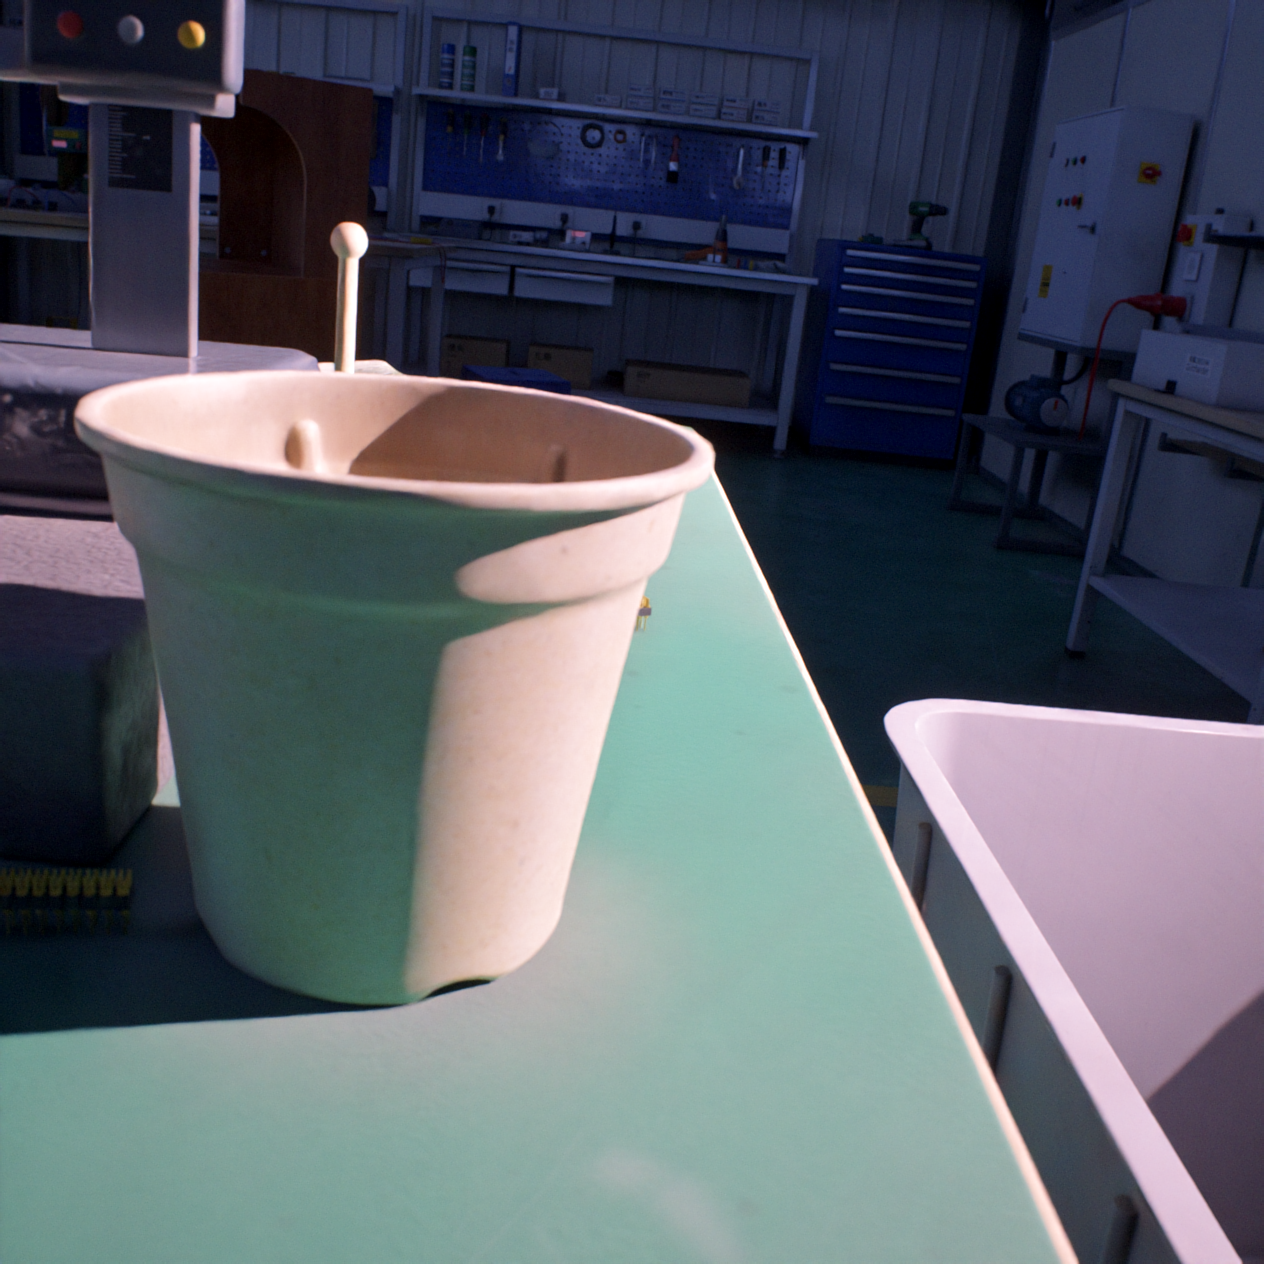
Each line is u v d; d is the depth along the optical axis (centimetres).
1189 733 79.2
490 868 17.4
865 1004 19.2
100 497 27.7
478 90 562.1
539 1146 15.4
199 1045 16.6
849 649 287.7
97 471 27.0
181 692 16.6
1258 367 241.0
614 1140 15.7
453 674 15.6
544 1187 14.7
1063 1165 47.2
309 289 247.9
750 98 565.2
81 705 19.5
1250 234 307.1
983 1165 15.8
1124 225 381.6
